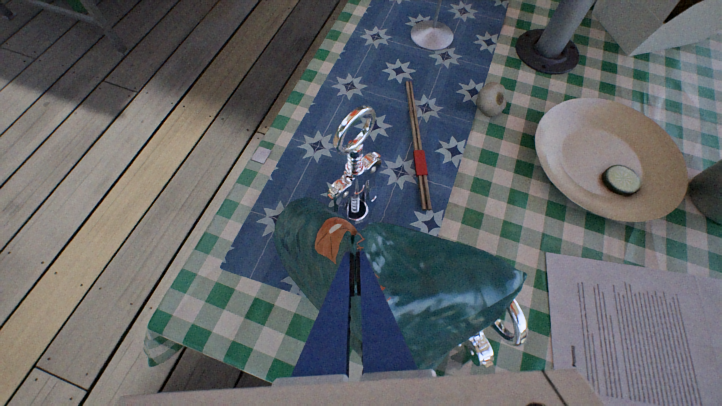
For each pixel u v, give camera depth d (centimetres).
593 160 48.3
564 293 40.6
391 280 19.9
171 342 43.6
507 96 53.7
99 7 169.6
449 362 37.2
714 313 40.0
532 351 37.9
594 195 45.6
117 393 99.3
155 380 100.9
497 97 49.1
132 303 109.9
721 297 40.9
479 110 52.3
